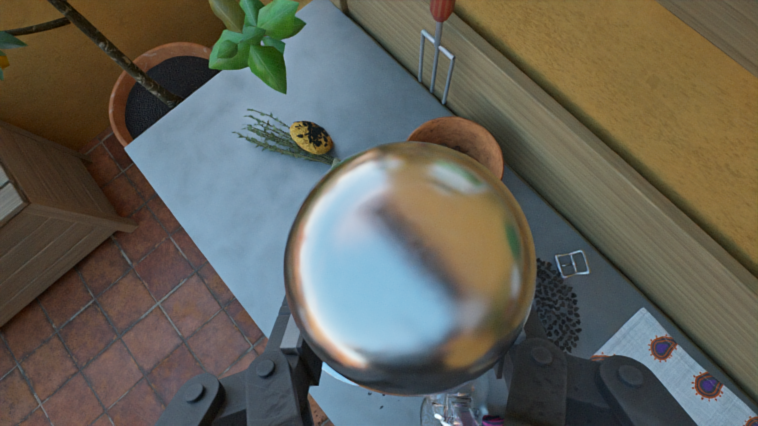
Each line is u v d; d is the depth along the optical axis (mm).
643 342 456
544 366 80
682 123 305
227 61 336
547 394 75
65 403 1298
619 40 298
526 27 368
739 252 352
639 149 363
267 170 537
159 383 1297
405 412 454
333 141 541
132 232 1430
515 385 77
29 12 1056
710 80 263
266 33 318
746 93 250
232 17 292
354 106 553
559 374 78
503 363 97
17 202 960
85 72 1304
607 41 307
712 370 446
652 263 427
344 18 589
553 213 500
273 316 489
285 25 311
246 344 1312
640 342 456
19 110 1241
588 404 77
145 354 1322
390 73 562
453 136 486
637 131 349
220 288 1362
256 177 535
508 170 517
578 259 485
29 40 1109
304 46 581
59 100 1313
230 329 1327
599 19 299
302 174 532
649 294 481
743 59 210
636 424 67
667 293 446
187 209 530
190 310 1350
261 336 1315
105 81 1383
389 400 458
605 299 472
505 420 67
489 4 386
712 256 343
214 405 85
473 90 474
